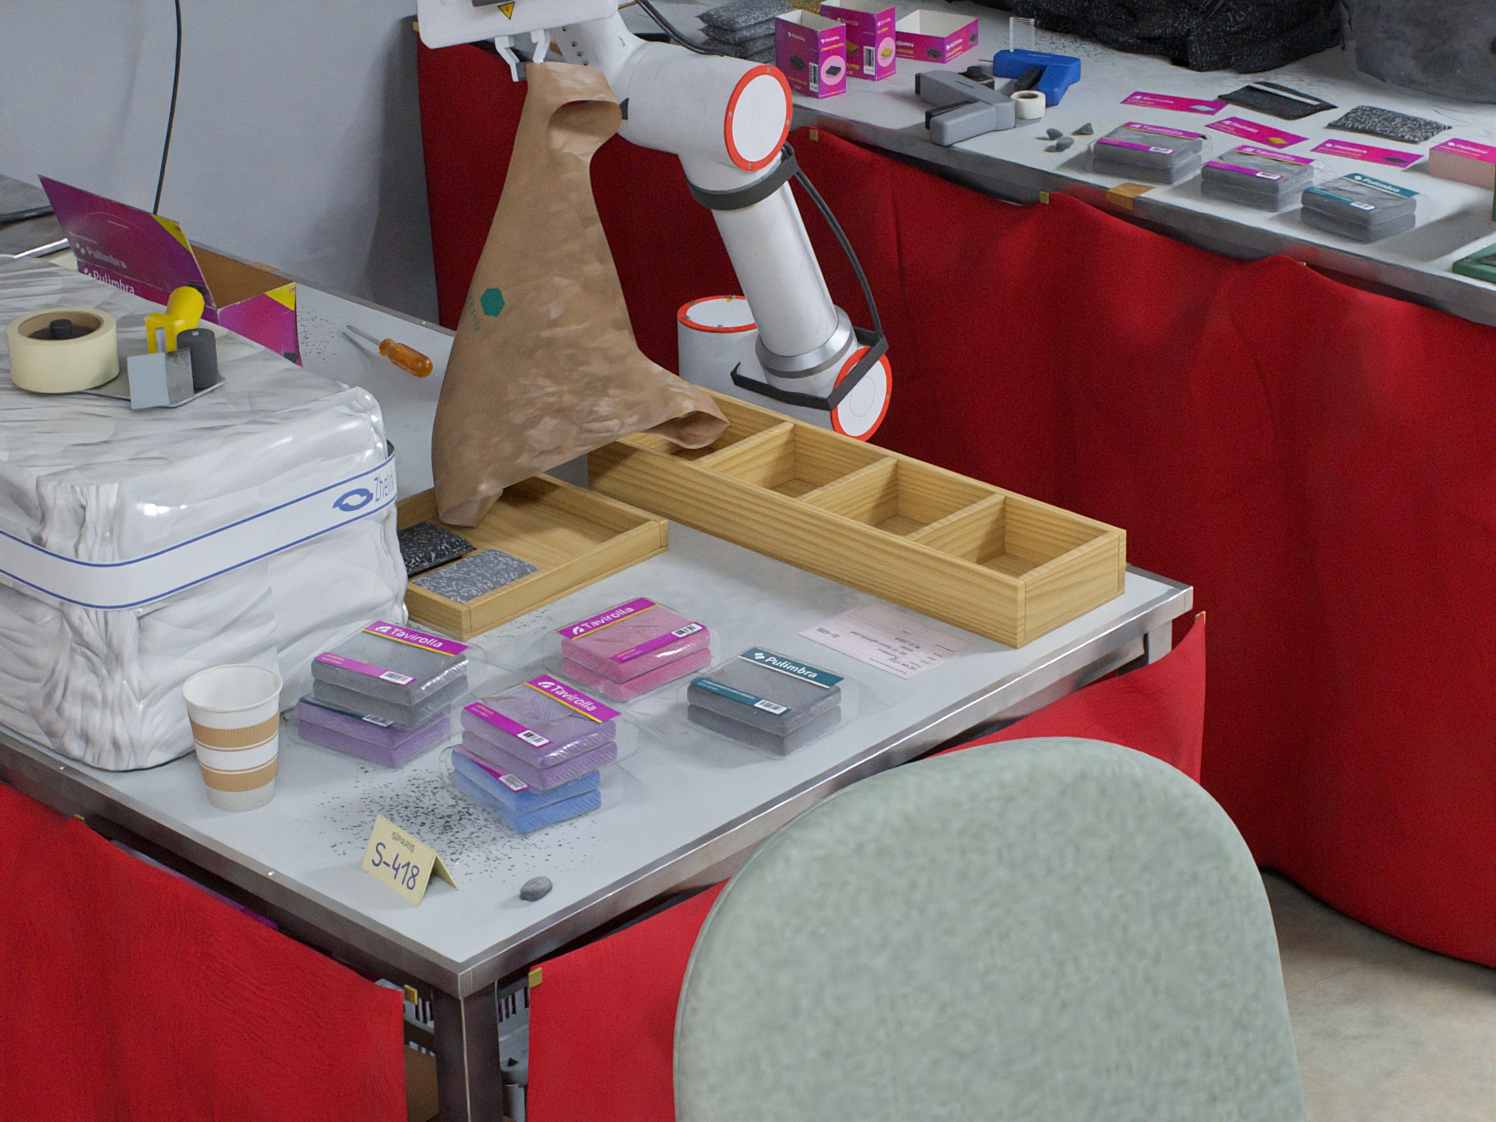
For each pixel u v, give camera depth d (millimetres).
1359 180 4748
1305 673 4857
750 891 3059
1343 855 4911
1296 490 4753
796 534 3807
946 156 5045
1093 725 3677
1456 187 4849
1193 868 3208
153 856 3414
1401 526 4623
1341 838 4901
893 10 5312
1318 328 4636
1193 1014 3219
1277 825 5030
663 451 4073
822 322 4250
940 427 5118
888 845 3083
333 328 4476
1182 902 3204
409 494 4017
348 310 4531
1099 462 4937
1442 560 4592
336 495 3498
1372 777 4810
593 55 4065
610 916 3227
